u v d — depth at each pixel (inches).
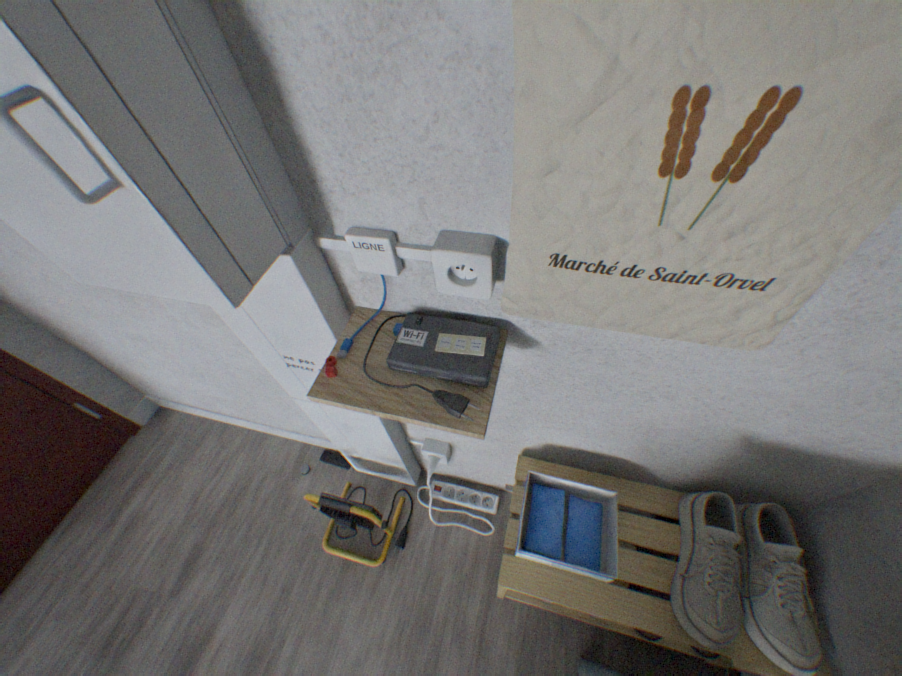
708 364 22.04
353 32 13.33
